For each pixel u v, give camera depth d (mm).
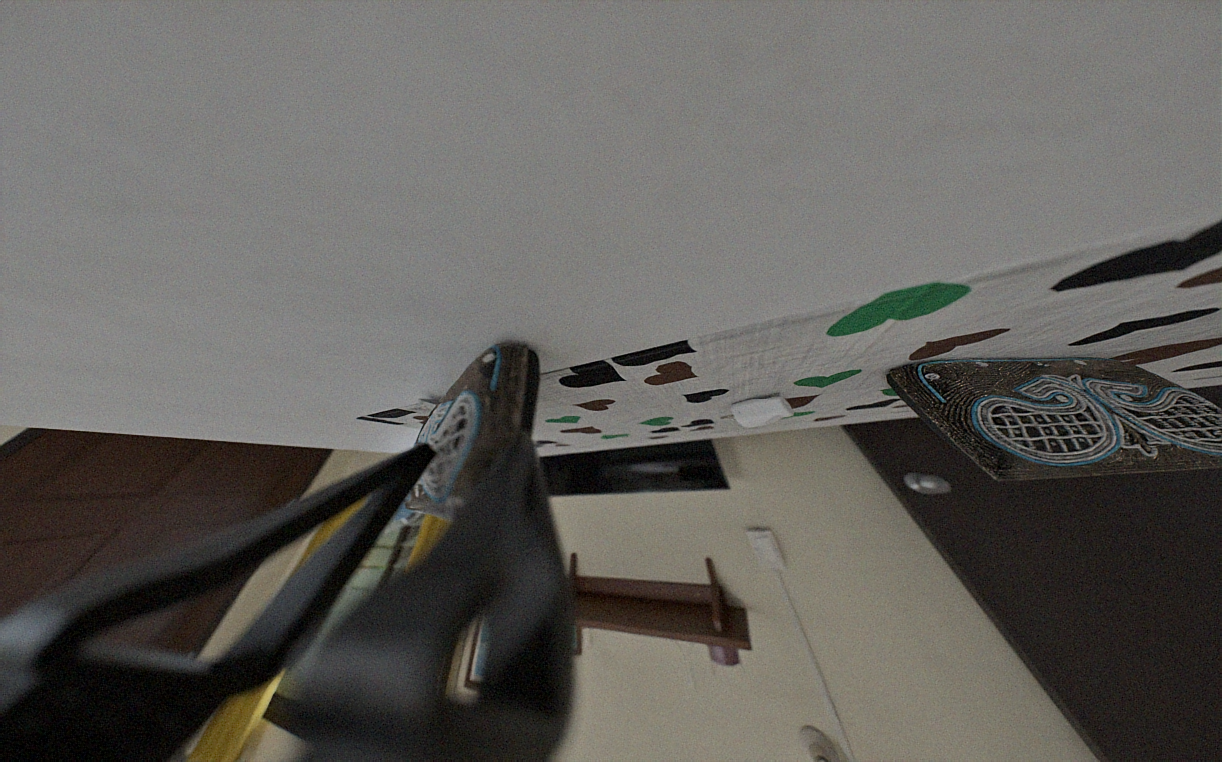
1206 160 73
